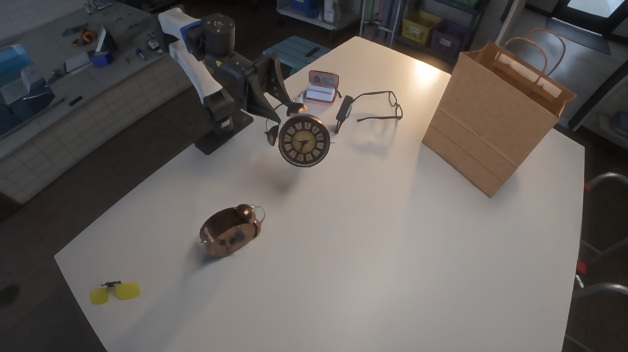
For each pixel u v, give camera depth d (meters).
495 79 0.536
